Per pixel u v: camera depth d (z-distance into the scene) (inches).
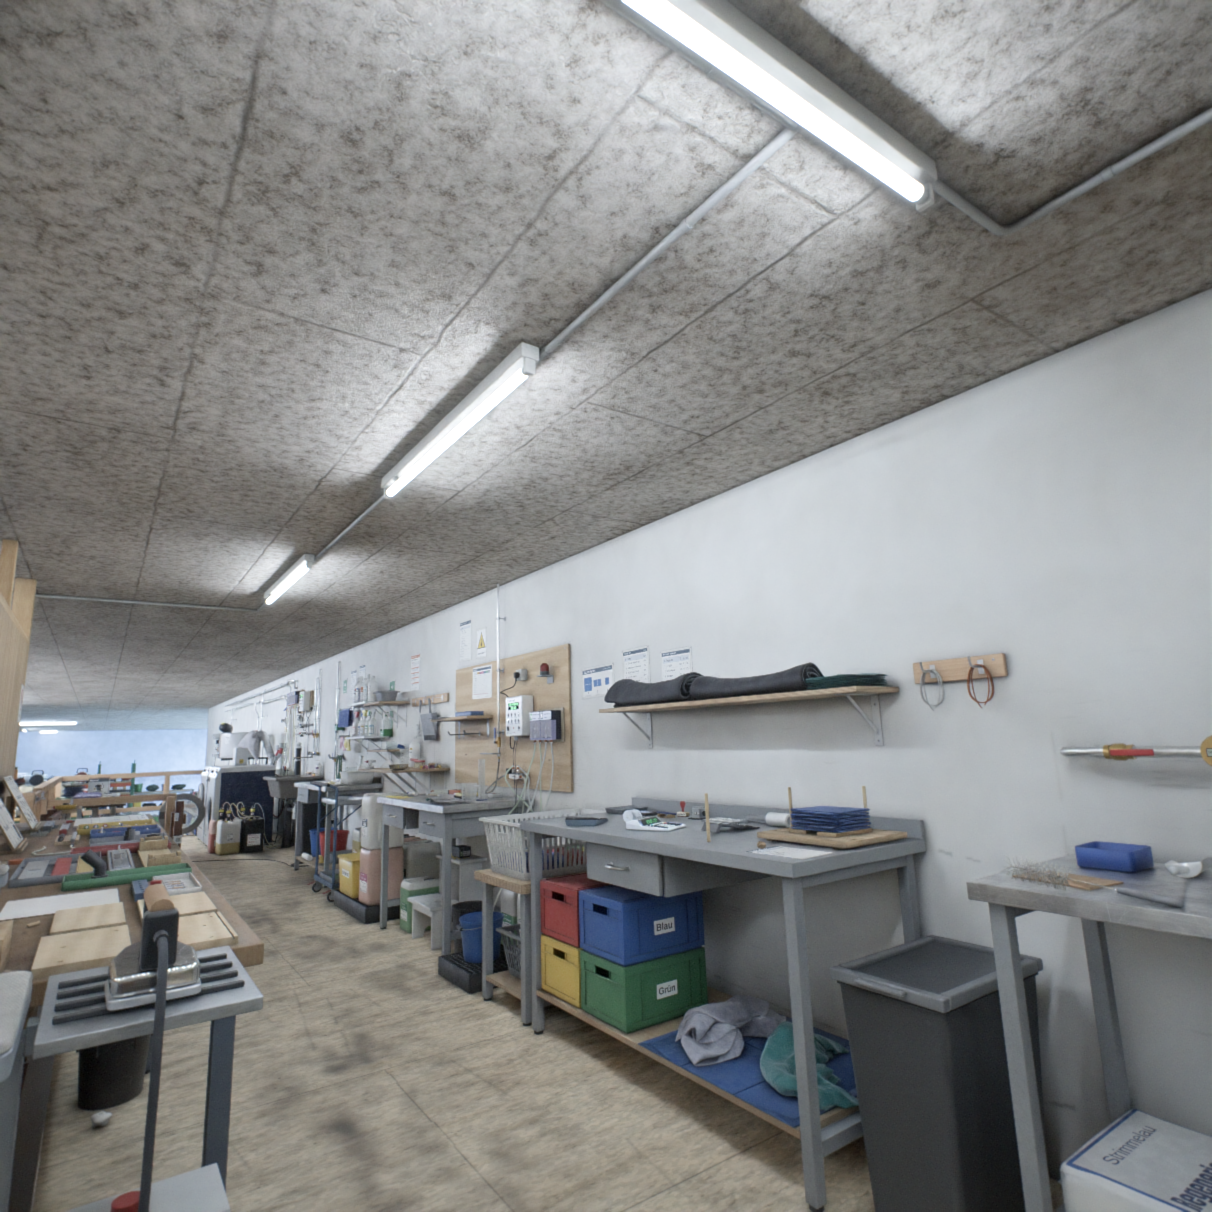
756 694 108.92
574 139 52.14
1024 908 61.81
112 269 64.54
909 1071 69.85
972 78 48.25
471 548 161.04
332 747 331.67
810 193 58.09
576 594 167.43
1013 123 51.96
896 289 71.14
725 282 69.18
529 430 100.78
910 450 98.98
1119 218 62.12
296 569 167.88
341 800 252.32
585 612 163.63
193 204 57.17
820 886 105.39
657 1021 104.83
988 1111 69.56
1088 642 79.10
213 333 74.93
